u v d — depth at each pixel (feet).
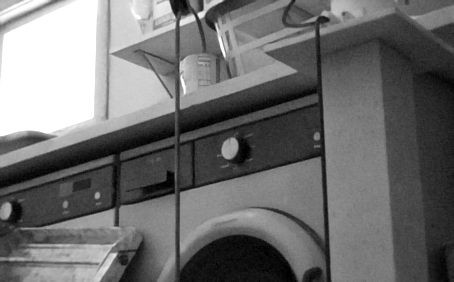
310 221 6.147
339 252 4.697
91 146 7.486
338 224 4.739
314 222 6.126
